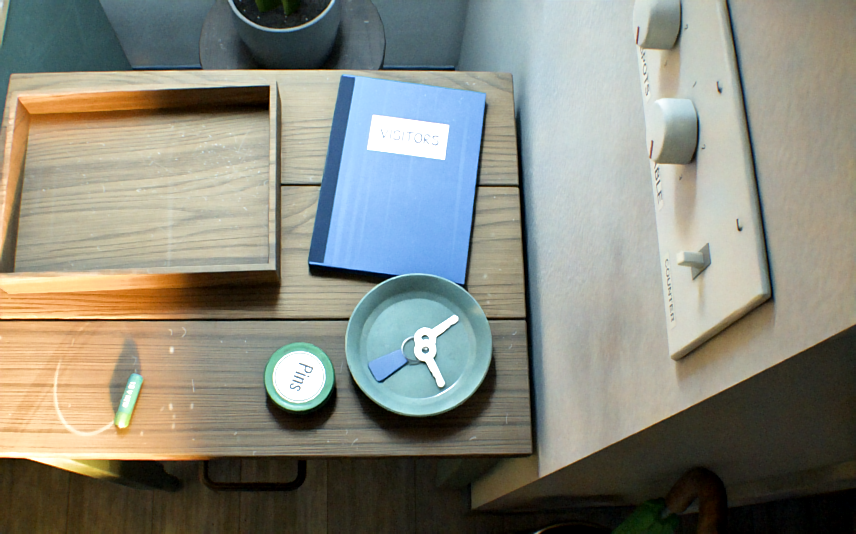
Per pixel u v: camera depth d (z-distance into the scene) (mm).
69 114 879
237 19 1102
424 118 890
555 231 769
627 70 540
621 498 1250
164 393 807
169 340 822
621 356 559
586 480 888
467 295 824
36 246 835
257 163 873
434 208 862
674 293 439
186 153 872
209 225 851
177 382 811
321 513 1554
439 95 899
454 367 823
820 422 512
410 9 1529
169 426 799
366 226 852
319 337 832
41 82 896
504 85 923
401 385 815
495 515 1570
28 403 797
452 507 1570
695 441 581
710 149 389
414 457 809
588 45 641
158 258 838
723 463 754
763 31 343
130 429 796
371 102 892
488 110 913
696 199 407
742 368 368
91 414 797
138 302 832
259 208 859
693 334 412
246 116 888
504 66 1075
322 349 828
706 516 722
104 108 877
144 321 827
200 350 821
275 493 1560
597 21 613
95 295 831
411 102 895
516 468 985
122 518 1530
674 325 438
